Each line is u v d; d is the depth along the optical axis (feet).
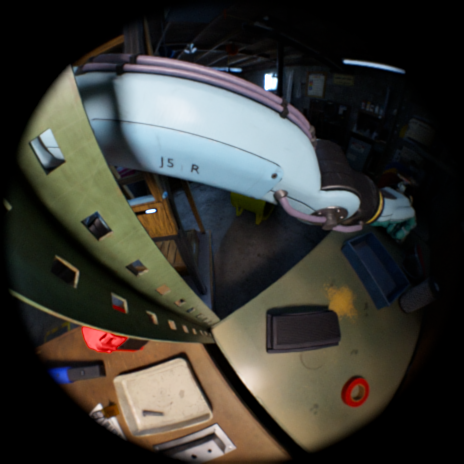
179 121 0.202
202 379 0.588
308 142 0.278
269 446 0.279
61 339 0.565
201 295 3.109
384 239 1.297
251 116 0.223
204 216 5.739
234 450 0.272
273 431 0.579
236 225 5.313
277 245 4.620
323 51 3.651
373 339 0.674
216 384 0.569
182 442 0.285
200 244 4.100
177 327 0.416
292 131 0.253
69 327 2.521
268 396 0.571
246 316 0.960
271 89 12.588
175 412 0.423
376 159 8.088
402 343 0.555
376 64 2.655
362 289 0.971
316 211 0.385
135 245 0.224
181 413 0.423
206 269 3.560
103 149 0.204
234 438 0.331
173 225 1.747
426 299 0.513
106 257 0.197
